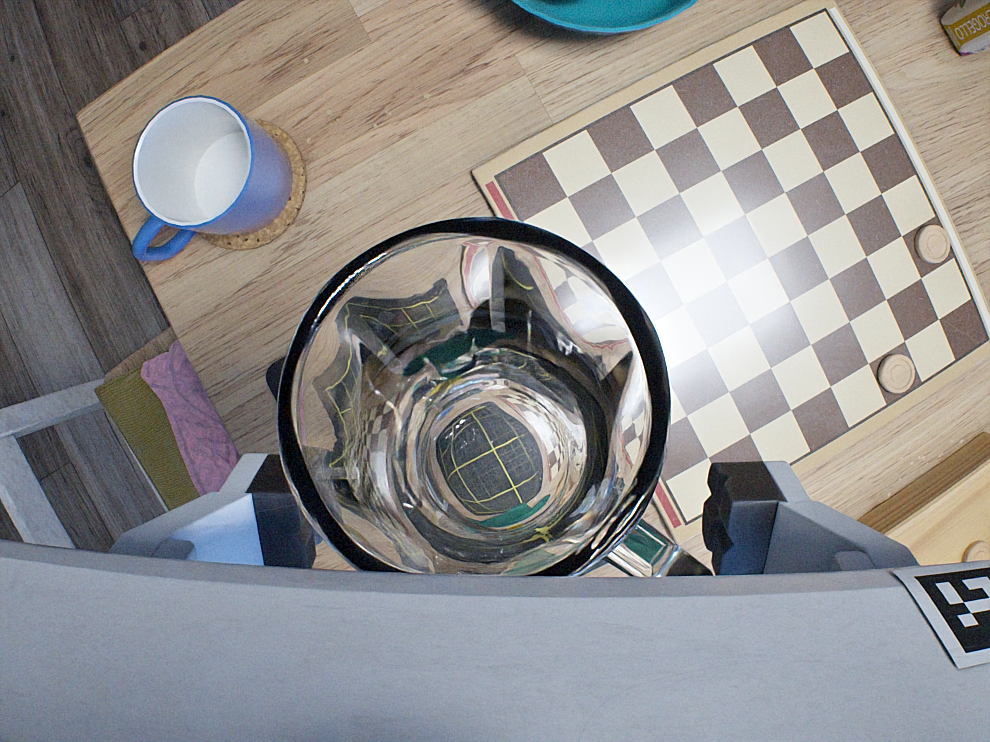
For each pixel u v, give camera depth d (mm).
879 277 504
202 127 476
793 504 124
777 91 492
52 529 668
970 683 71
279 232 521
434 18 505
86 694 72
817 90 491
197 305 535
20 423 685
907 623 82
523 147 504
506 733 71
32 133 1254
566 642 82
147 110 519
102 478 1325
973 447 514
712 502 143
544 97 510
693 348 515
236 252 529
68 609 84
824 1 482
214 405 543
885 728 67
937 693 70
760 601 88
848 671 76
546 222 509
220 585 91
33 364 1305
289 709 73
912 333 508
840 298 507
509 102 511
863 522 526
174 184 482
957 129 499
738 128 497
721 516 133
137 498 1326
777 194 501
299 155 514
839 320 509
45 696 70
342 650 81
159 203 448
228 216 435
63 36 1230
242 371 539
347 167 520
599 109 499
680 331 514
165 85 517
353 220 524
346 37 509
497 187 507
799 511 121
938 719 67
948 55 492
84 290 1285
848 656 78
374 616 86
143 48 1230
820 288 507
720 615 86
